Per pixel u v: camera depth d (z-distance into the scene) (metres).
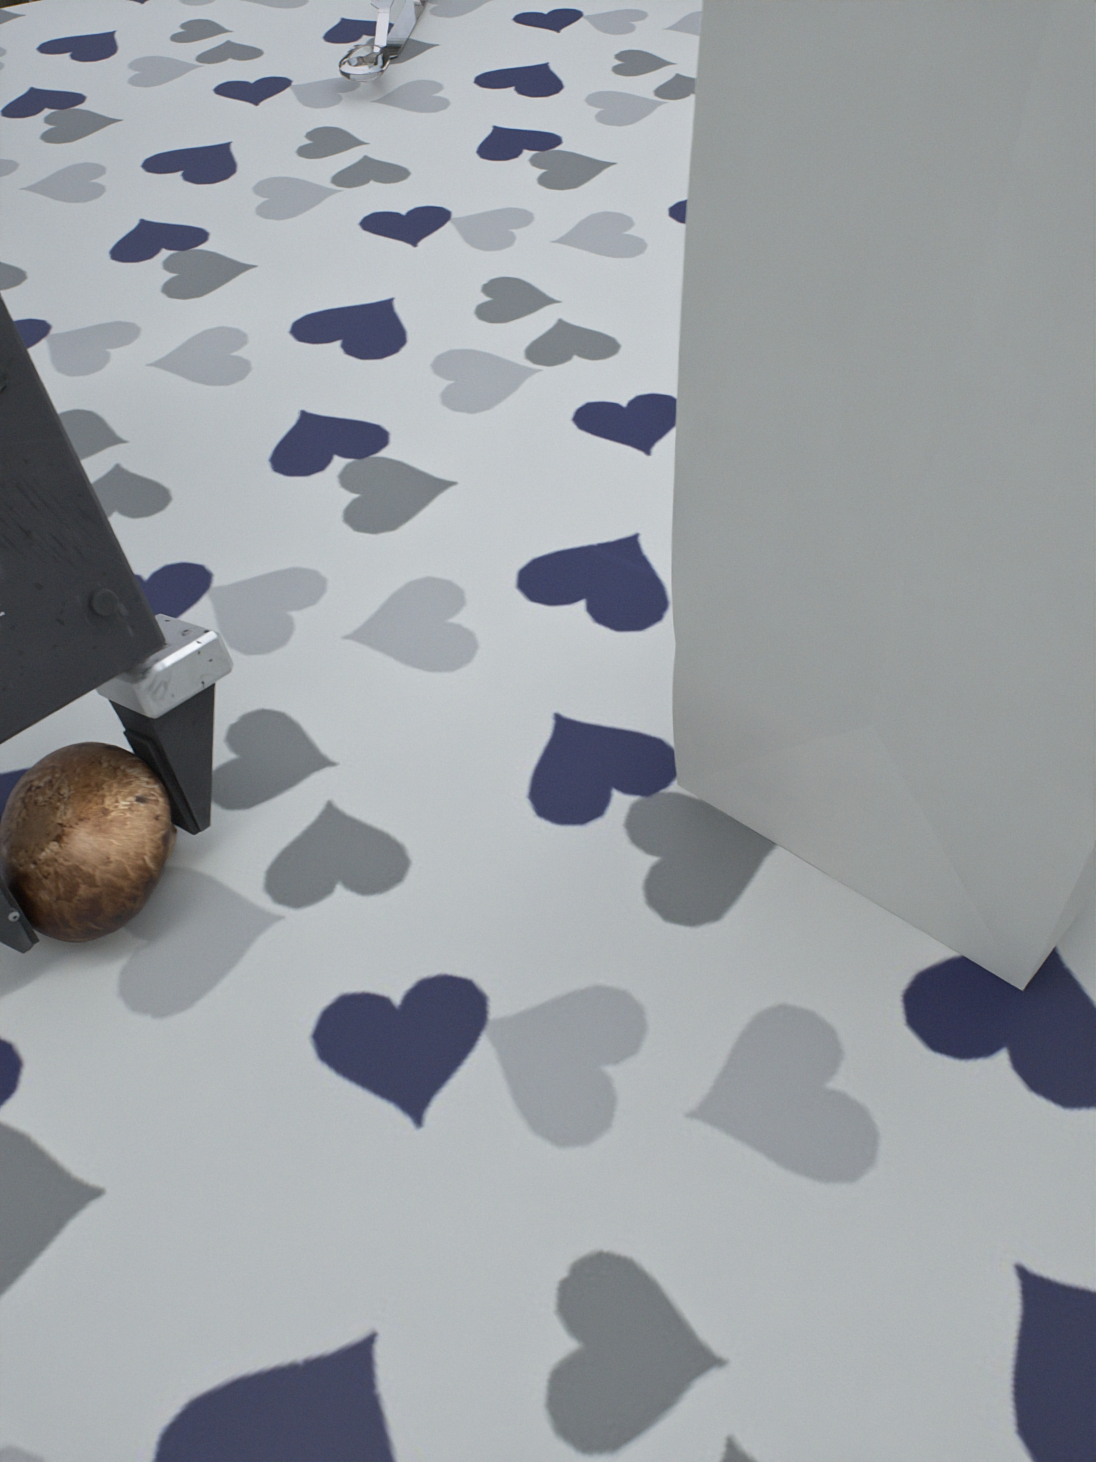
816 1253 0.268
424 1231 0.273
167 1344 0.258
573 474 0.452
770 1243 0.269
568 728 0.370
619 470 0.453
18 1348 0.258
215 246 0.572
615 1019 0.306
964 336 0.230
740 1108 0.290
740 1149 0.283
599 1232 0.272
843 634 0.287
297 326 0.524
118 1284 0.266
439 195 0.601
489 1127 0.288
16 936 0.305
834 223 0.230
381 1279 0.266
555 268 0.552
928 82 0.207
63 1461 0.244
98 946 0.323
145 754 0.324
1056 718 0.256
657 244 0.564
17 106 0.683
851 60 0.211
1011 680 0.260
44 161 0.636
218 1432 0.247
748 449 0.270
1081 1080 0.293
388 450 0.464
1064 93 0.196
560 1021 0.306
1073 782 0.261
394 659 0.391
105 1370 0.255
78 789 0.311
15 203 0.605
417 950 0.320
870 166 0.220
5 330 0.262
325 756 0.365
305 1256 0.270
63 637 0.283
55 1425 0.249
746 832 0.343
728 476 0.277
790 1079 0.294
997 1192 0.276
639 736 0.367
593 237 0.570
